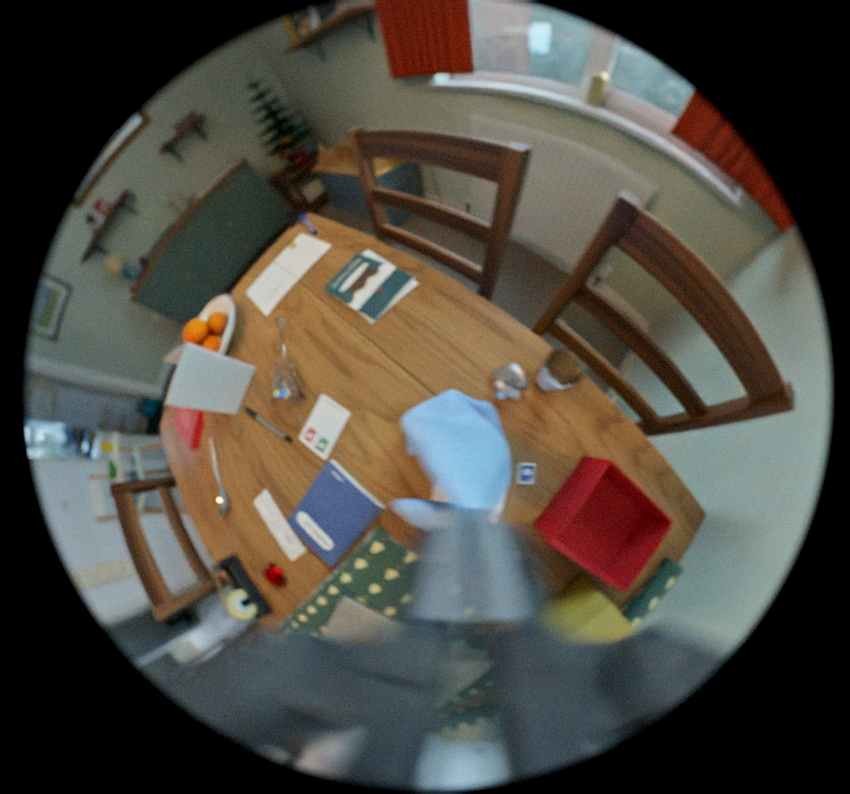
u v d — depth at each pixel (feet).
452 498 0.215
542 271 3.655
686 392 0.750
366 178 1.197
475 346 0.978
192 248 3.088
